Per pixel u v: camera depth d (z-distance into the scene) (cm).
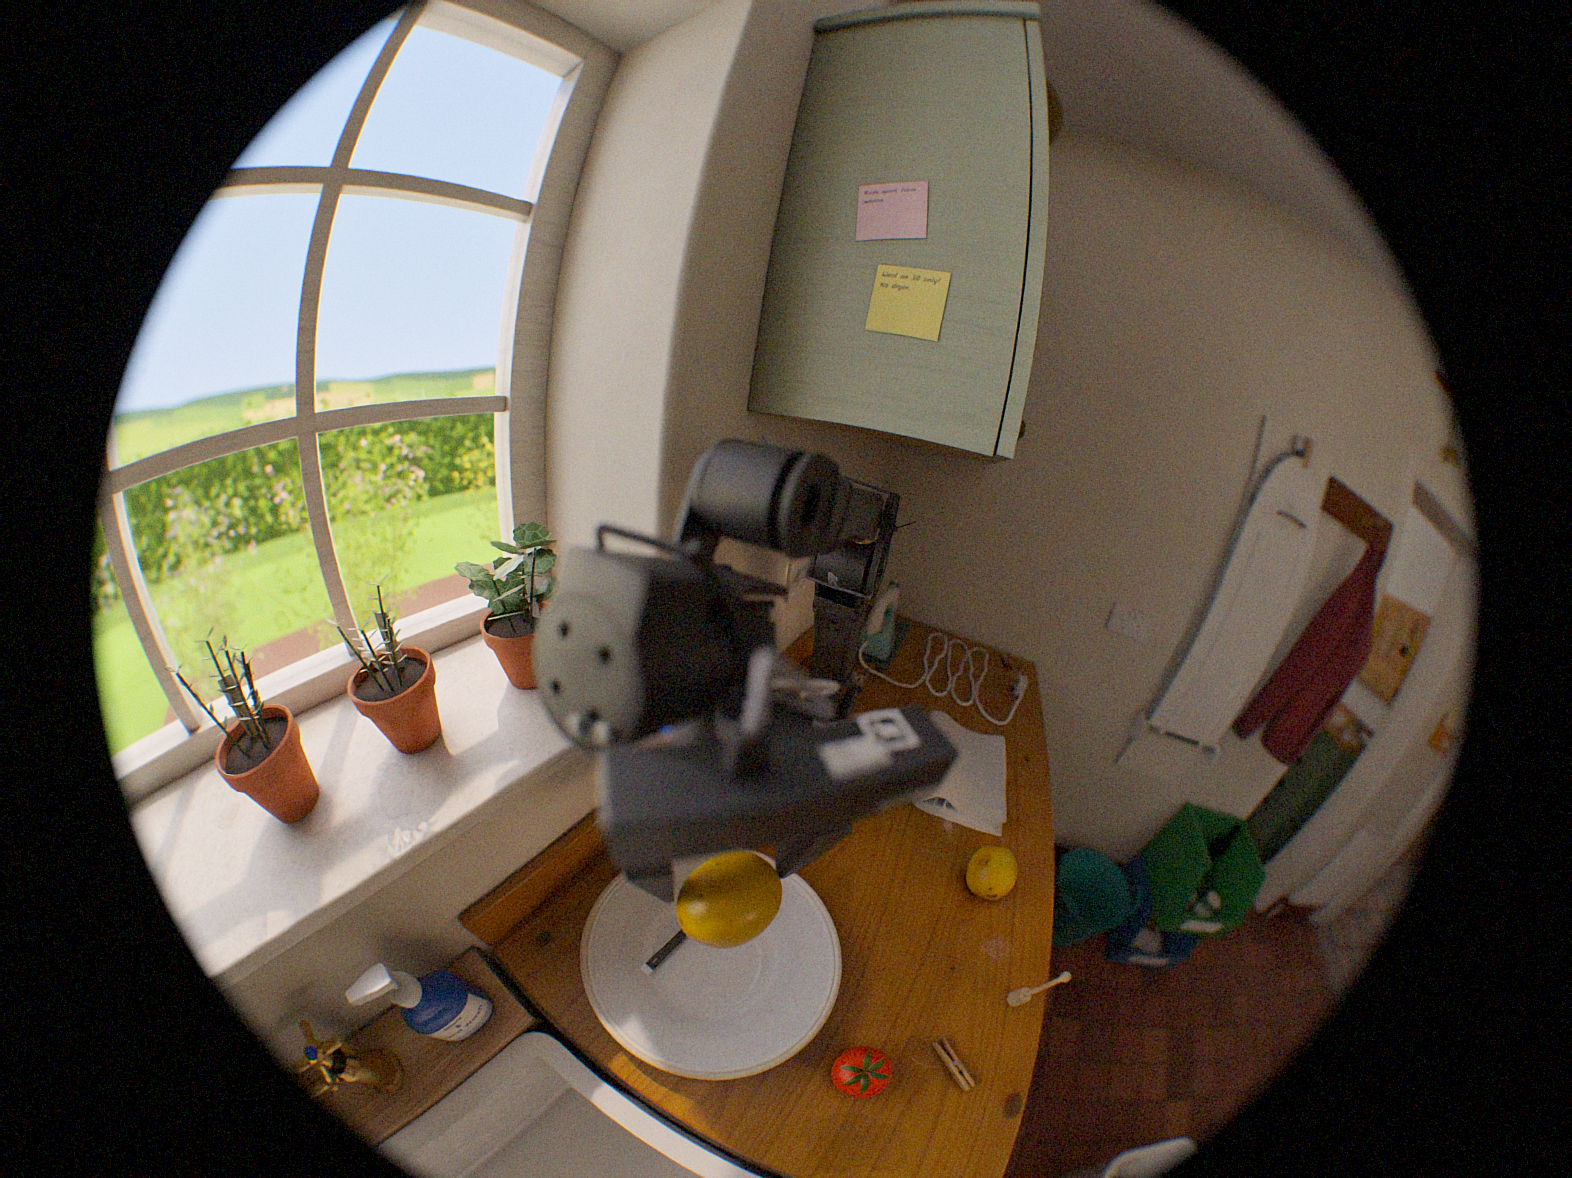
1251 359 44.1
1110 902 83.6
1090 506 84.0
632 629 10.9
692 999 24.7
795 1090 17.2
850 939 34.1
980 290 26.8
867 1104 15.6
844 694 56.5
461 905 22.2
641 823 8.4
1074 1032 50.7
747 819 9.6
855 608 43.9
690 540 20.5
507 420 38.0
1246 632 60.9
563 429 40.9
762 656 9.0
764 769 10.5
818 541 22.4
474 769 25.0
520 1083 12.6
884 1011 25.6
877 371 34.4
